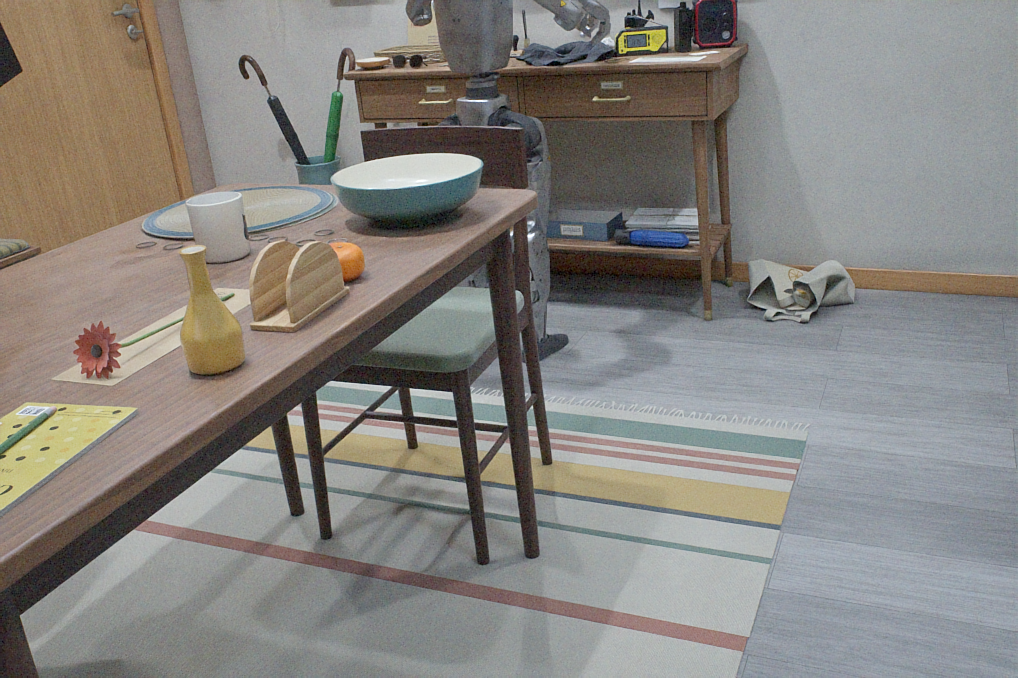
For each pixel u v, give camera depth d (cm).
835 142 308.2
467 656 170.7
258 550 206.6
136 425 95.5
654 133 329.7
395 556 200.5
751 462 223.8
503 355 177.9
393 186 168.0
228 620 185.4
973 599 174.5
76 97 342.1
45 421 96.6
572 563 193.4
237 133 396.6
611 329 306.3
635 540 198.9
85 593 197.2
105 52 352.2
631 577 187.7
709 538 197.5
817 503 206.8
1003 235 299.6
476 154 207.7
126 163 365.3
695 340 292.9
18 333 123.2
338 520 215.0
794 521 201.4
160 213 173.8
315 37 365.6
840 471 217.9
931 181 301.7
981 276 305.6
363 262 131.7
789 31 300.8
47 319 127.4
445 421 212.0
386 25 352.5
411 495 222.3
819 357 274.7
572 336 303.5
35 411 99.0
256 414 111.8
